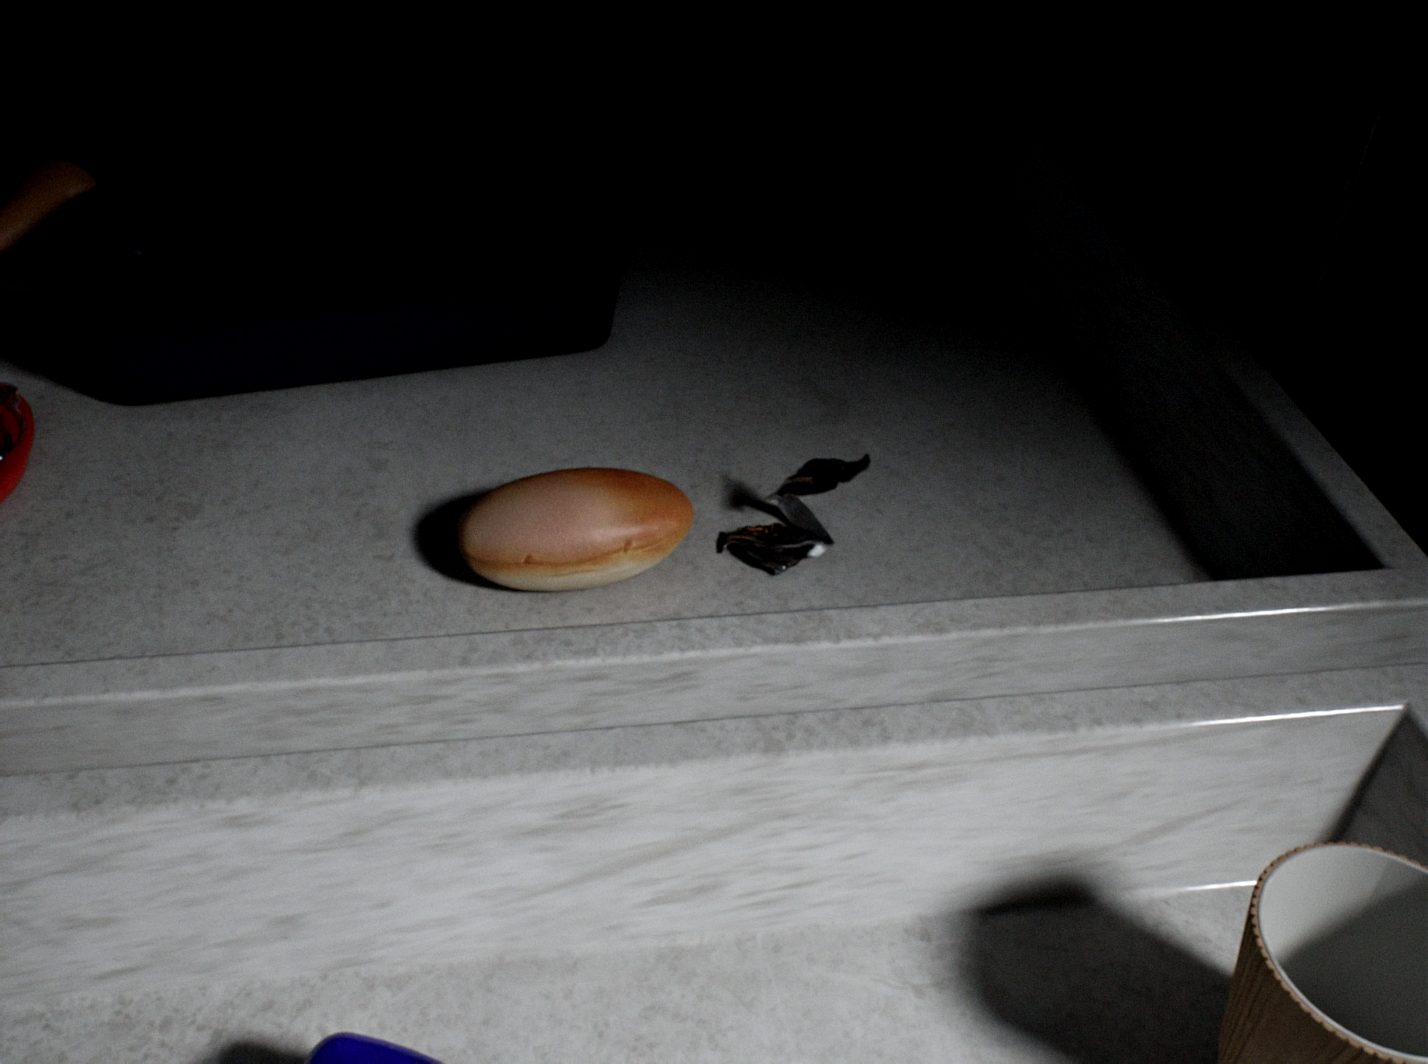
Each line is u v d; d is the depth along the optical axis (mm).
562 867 630
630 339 1078
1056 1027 616
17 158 3136
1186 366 955
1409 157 2946
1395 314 2871
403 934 626
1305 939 593
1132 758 659
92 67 2627
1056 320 1109
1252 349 1420
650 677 689
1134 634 719
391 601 828
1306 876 569
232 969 619
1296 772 673
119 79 3044
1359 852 562
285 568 849
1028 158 1224
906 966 639
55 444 944
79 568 843
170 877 606
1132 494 937
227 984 619
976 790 651
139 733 663
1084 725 655
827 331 1097
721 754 633
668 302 1127
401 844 617
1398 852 652
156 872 604
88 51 2608
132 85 3055
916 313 1125
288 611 818
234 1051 595
